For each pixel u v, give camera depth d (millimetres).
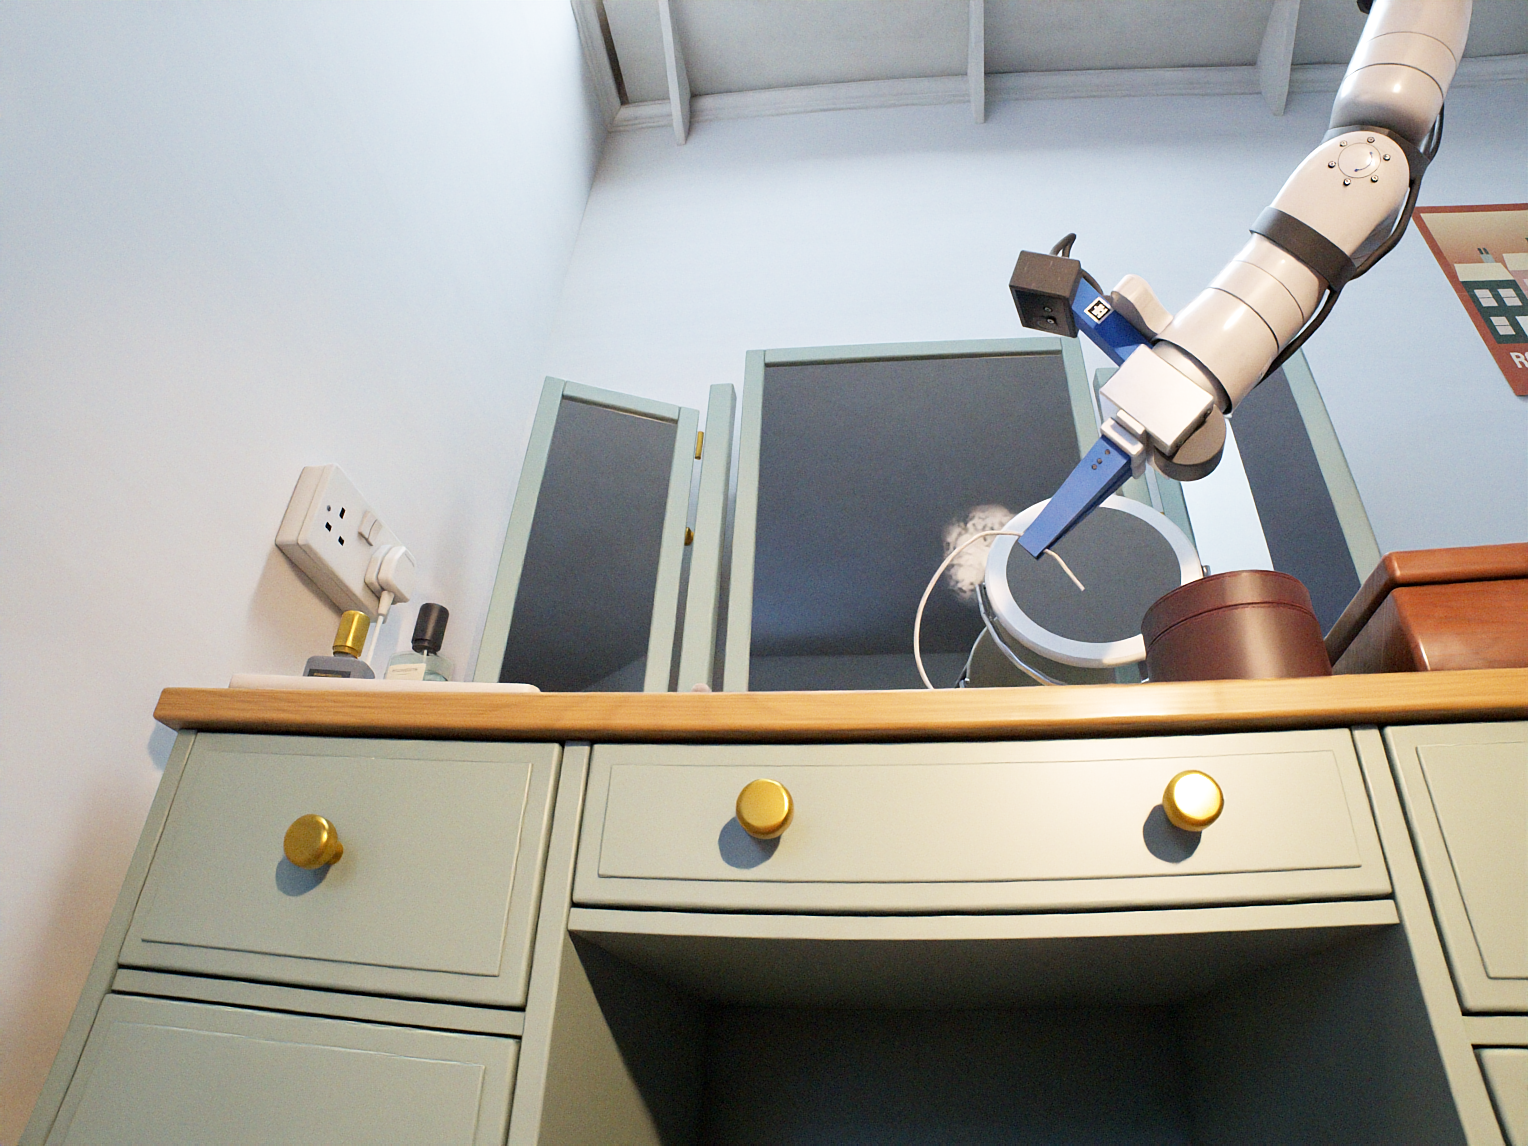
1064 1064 745
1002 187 1440
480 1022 437
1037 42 1543
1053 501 600
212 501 641
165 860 498
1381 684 452
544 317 1351
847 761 485
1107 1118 716
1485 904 396
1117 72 1555
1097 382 1084
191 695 544
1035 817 453
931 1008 776
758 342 1304
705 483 1064
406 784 506
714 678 1021
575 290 1424
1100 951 468
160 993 460
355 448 840
